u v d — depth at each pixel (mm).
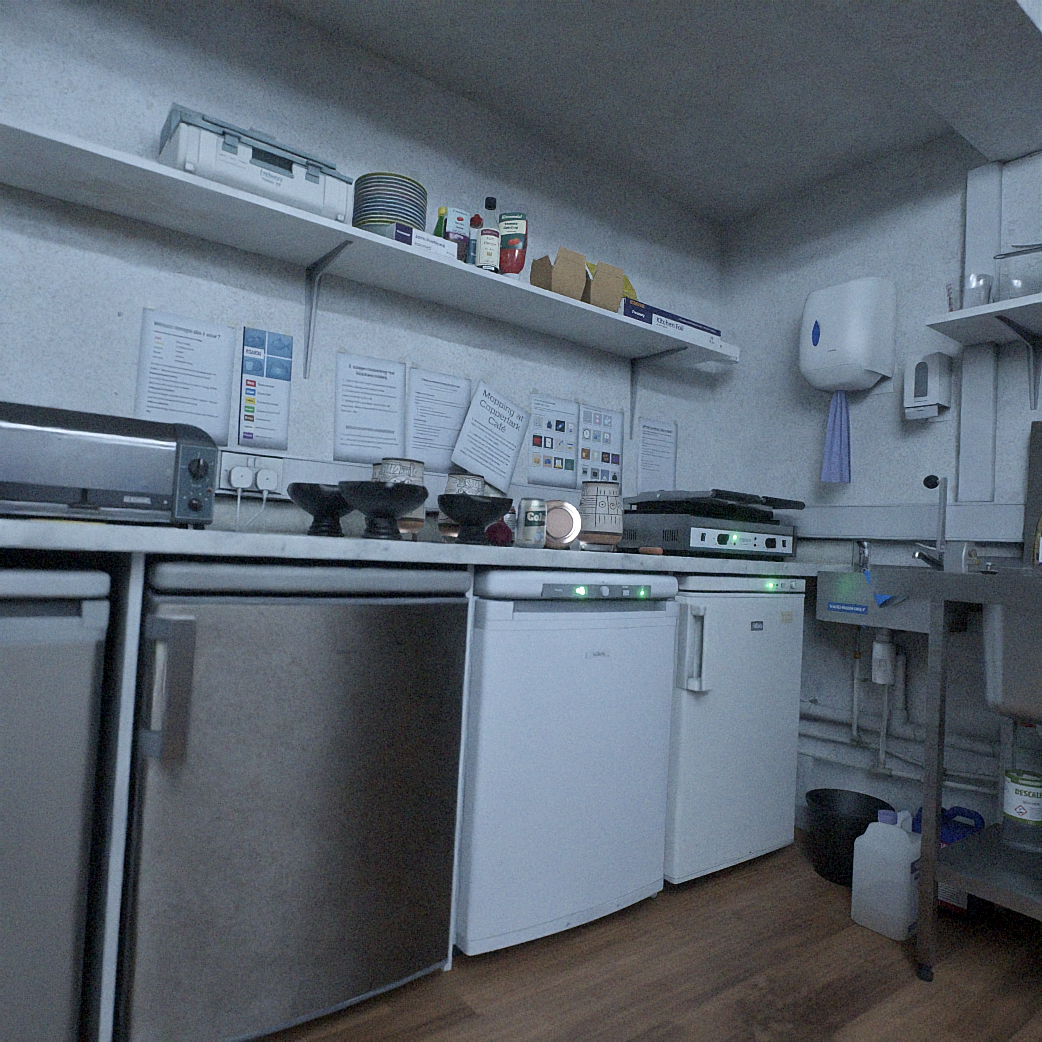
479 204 2185
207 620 1159
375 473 1755
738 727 1993
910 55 1638
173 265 1677
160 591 1185
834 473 2286
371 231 1797
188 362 1695
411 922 1377
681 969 1550
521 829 1534
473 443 2123
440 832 1423
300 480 1811
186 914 1141
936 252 2188
